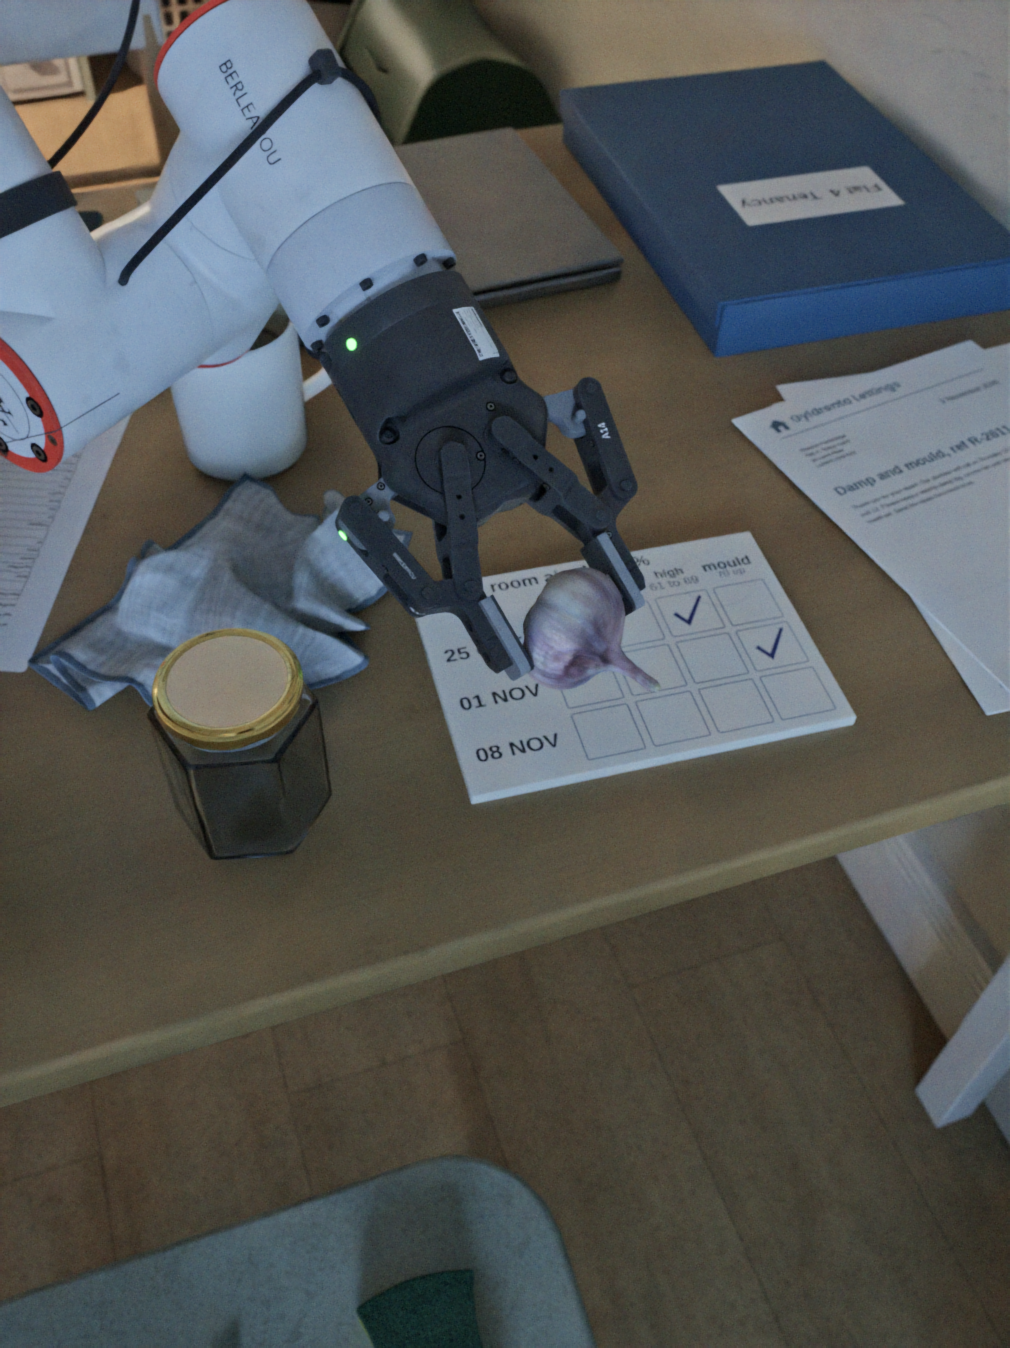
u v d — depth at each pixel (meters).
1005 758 0.647
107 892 0.582
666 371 0.862
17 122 0.537
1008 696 0.671
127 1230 1.180
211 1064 1.291
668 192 0.935
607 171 0.983
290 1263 0.745
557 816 0.616
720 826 0.615
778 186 0.945
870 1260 1.180
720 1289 1.160
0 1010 0.542
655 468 0.794
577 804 0.621
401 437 0.541
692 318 0.897
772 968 1.380
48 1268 1.156
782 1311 1.148
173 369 0.600
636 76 1.536
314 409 0.825
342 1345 0.716
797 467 0.791
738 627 0.694
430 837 0.606
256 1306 0.729
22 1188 1.203
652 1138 1.252
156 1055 0.547
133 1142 1.235
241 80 0.522
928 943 1.319
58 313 0.547
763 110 1.030
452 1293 0.711
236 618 0.642
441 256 0.547
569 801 0.622
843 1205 1.213
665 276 0.927
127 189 1.008
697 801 0.624
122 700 0.658
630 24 1.518
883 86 1.079
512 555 0.738
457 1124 1.256
